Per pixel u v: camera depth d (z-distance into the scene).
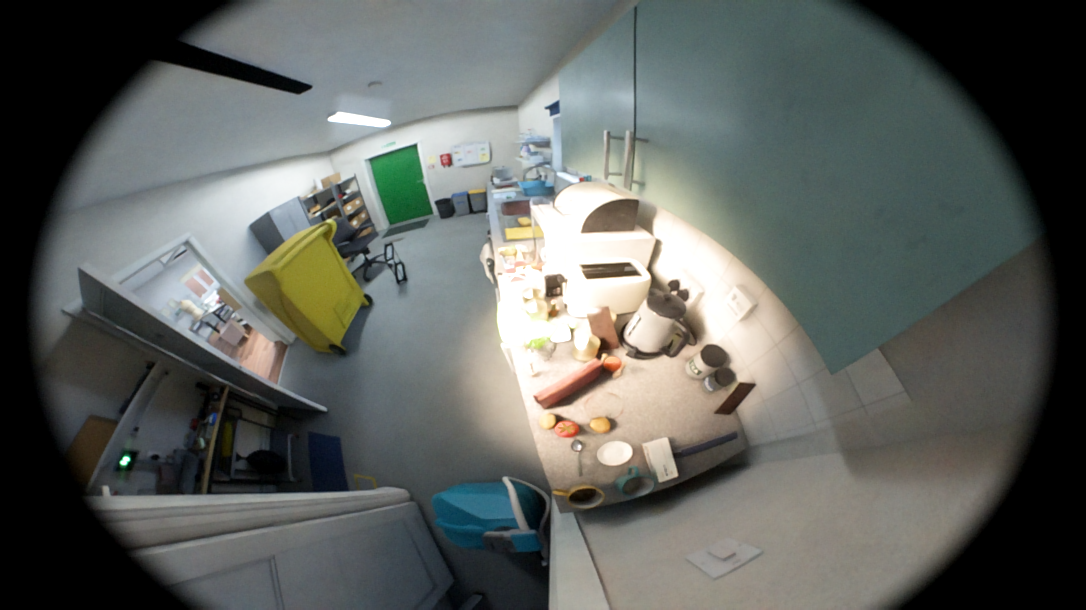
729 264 0.542
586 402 0.642
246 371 0.590
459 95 1.133
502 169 2.257
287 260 0.894
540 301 0.808
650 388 0.660
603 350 0.755
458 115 2.025
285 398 1.015
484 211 3.804
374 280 2.554
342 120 0.721
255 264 1.159
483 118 2.209
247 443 0.538
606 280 0.729
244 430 0.590
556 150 1.610
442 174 3.173
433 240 3.158
